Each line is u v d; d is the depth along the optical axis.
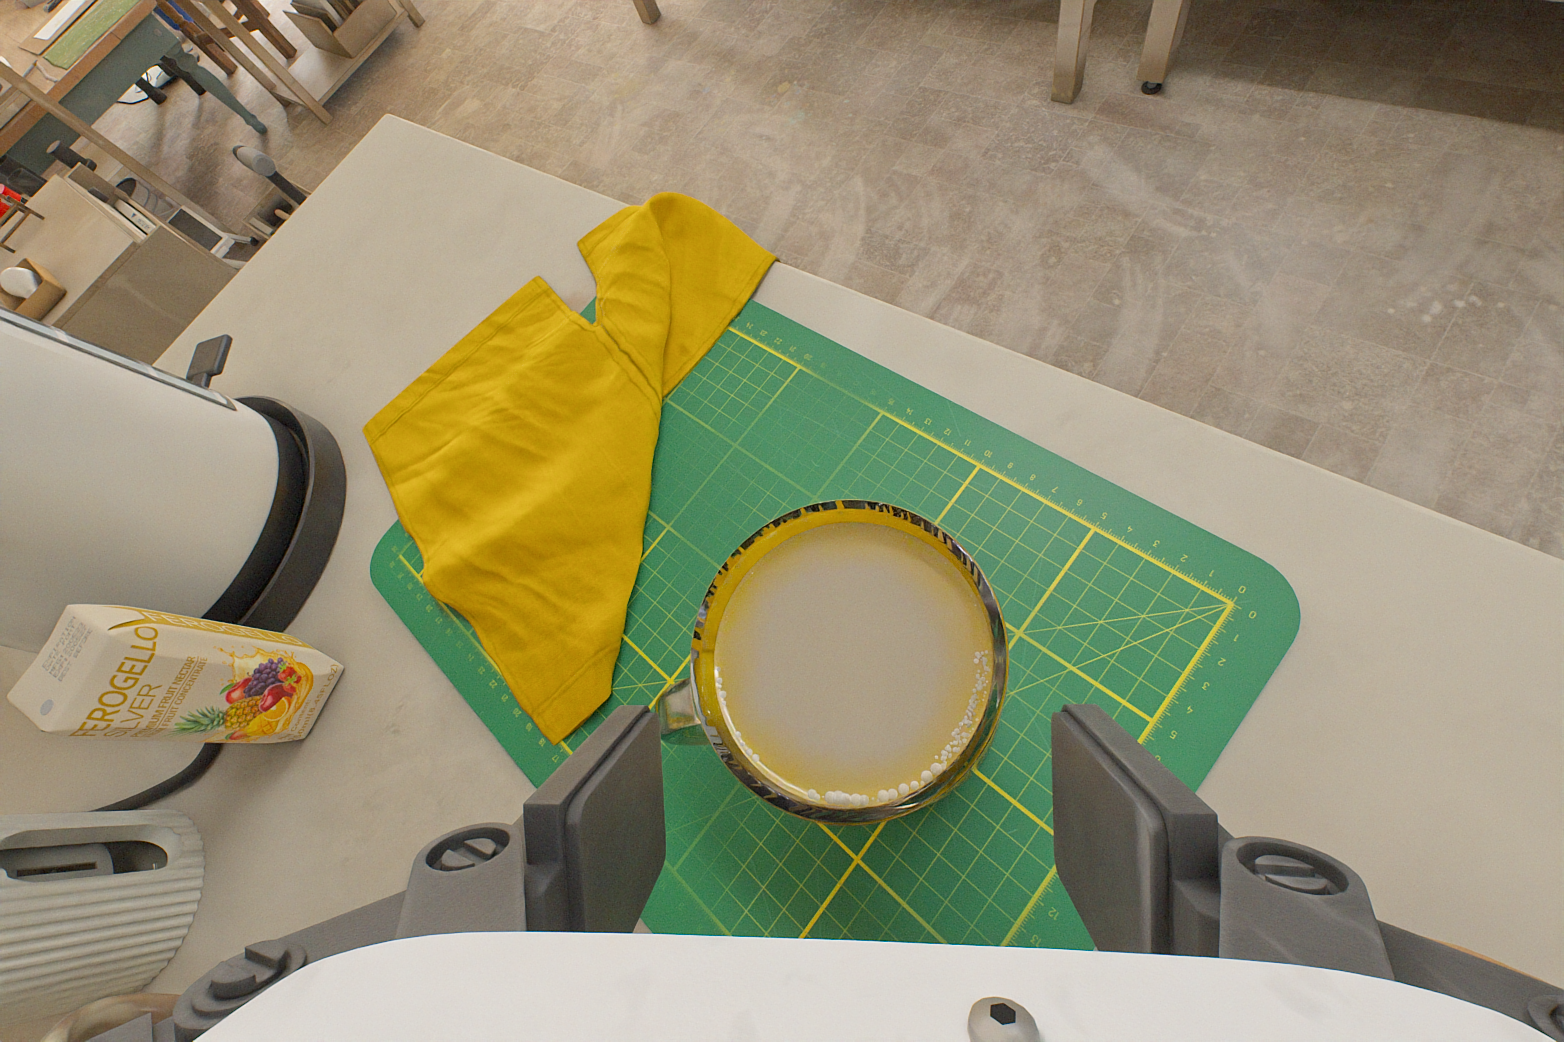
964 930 0.212
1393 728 0.202
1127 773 0.088
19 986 0.249
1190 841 0.076
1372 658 0.210
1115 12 1.541
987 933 0.209
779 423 0.305
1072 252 1.333
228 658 0.276
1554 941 0.175
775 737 0.165
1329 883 0.069
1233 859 0.071
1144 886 0.080
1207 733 0.212
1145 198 1.330
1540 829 0.184
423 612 0.325
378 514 0.364
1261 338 1.156
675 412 0.326
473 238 0.435
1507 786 0.189
